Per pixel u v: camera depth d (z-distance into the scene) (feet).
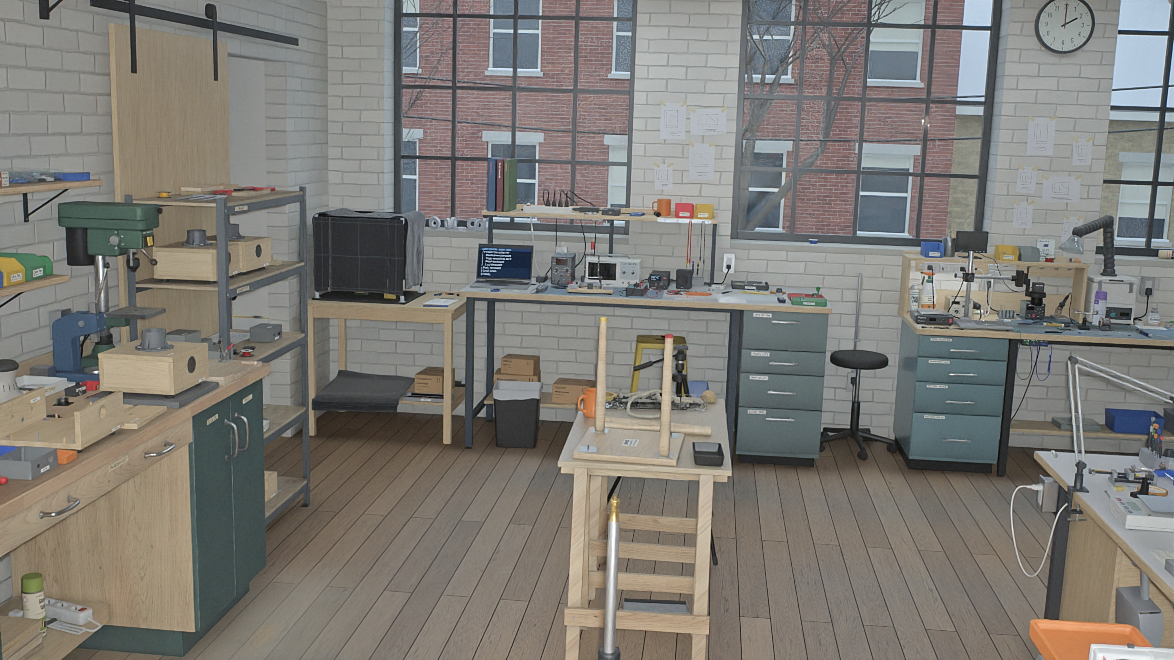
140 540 12.606
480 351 23.506
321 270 21.596
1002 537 17.505
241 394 13.578
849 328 22.631
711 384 23.115
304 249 17.238
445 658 13.028
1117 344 20.088
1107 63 21.280
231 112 20.858
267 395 21.719
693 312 22.905
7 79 12.505
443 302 21.818
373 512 17.780
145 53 15.051
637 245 22.794
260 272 16.006
